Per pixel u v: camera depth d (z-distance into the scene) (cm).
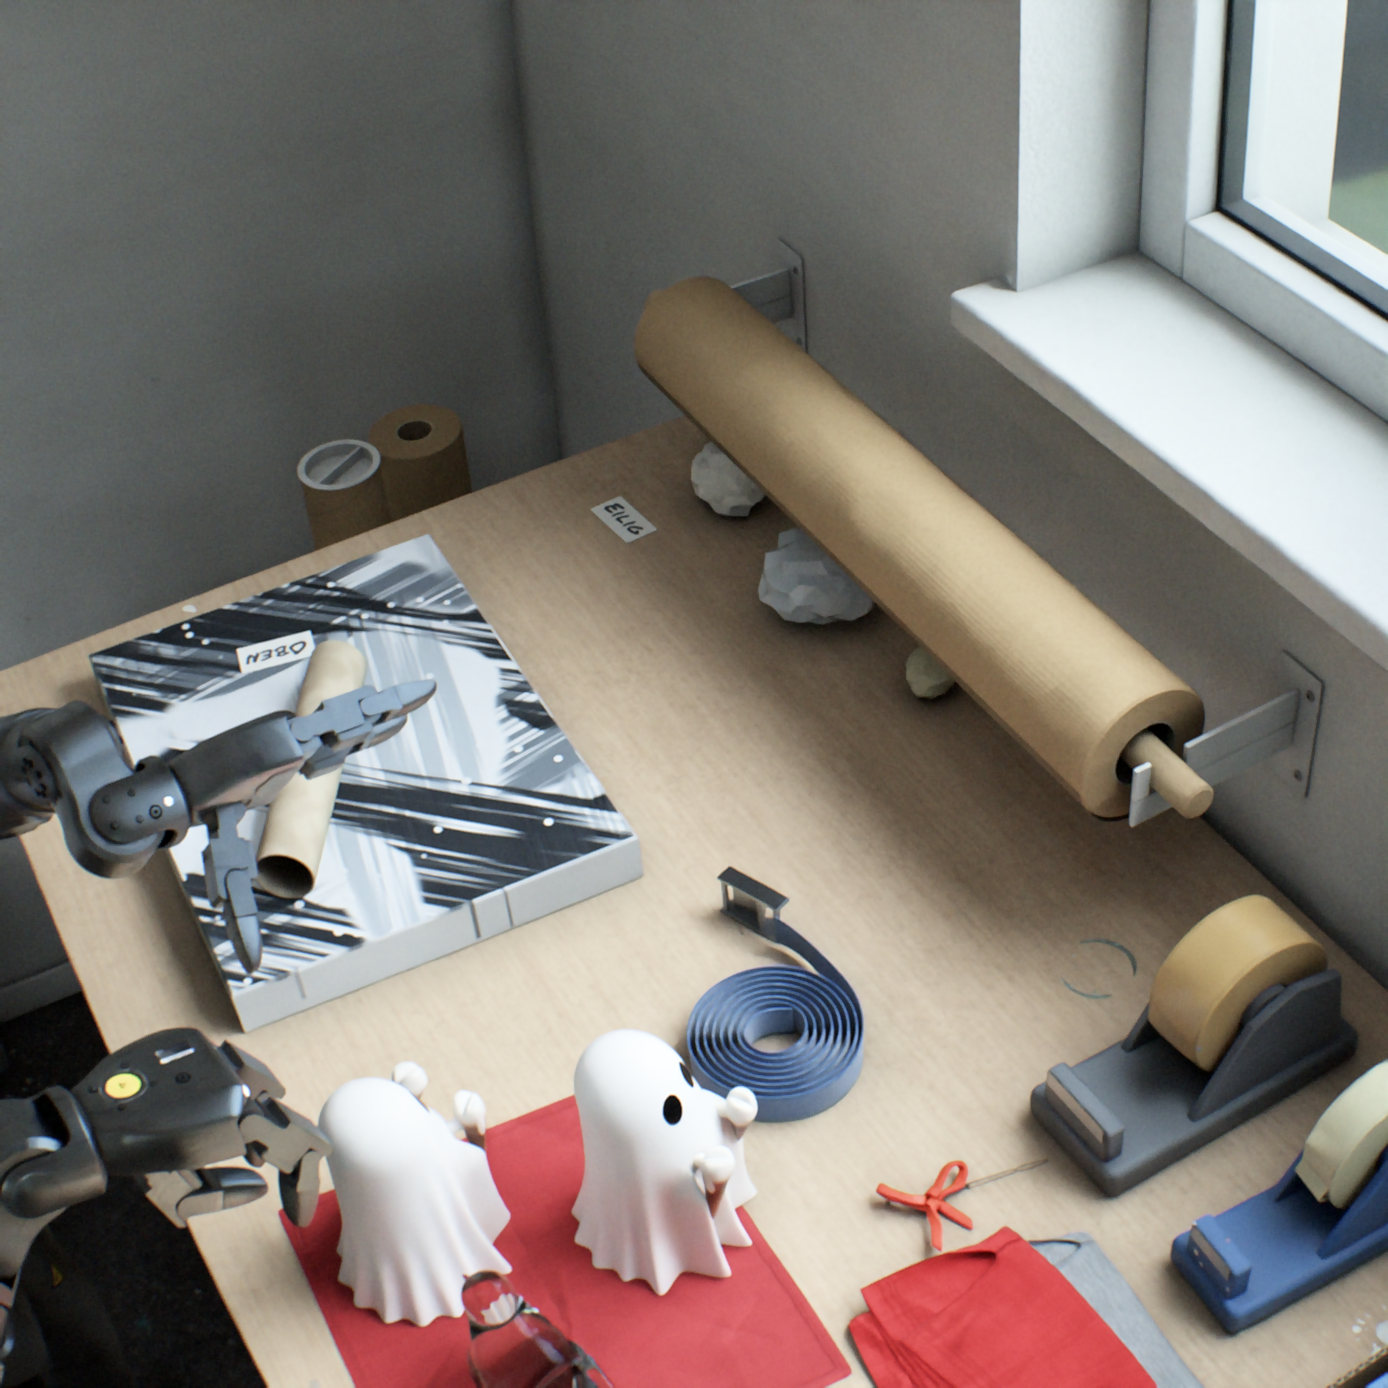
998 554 140.7
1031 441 154.1
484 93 219.2
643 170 199.1
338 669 151.0
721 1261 117.9
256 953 116.2
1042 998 136.1
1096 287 149.0
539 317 238.2
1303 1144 125.5
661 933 141.3
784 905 138.9
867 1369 113.6
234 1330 209.6
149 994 136.3
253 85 203.6
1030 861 146.1
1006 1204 122.9
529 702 154.3
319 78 207.5
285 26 202.2
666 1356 114.3
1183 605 143.8
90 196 199.5
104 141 197.3
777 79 168.9
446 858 141.5
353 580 166.1
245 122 205.3
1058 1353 111.3
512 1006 136.1
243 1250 119.7
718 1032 133.1
